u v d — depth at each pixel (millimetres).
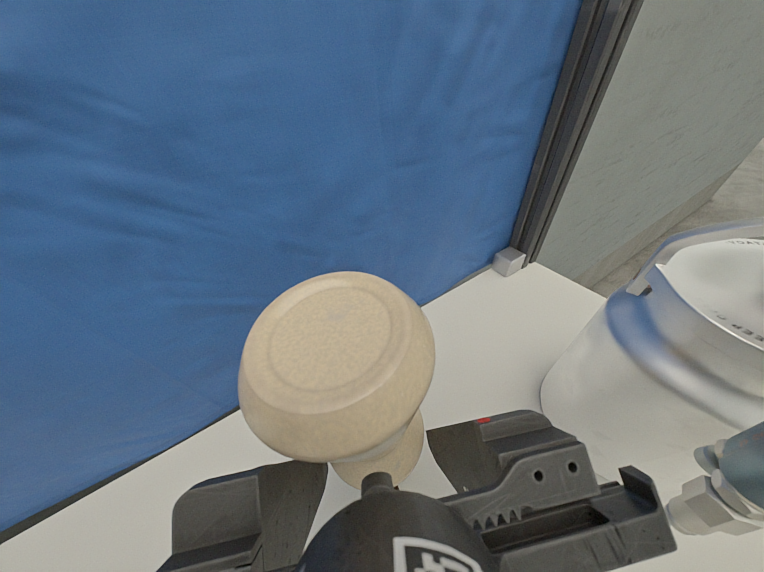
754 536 148
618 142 533
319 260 198
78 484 204
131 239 134
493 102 202
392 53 146
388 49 144
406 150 185
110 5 91
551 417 193
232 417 239
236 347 211
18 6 84
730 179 1830
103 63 98
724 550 145
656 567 144
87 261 128
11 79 91
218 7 102
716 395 98
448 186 223
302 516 108
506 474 77
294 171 152
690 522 84
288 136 140
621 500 77
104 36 95
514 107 217
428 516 57
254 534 80
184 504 81
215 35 106
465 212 261
